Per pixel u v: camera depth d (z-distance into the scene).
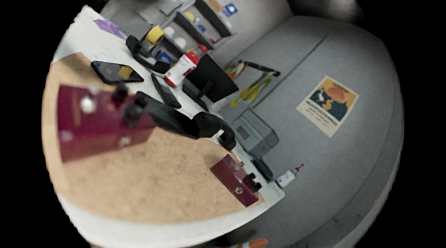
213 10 1.207
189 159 0.182
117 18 0.693
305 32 1.393
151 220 0.062
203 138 0.299
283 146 0.930
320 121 0.799
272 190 0.440
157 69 0.328
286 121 1.020
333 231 0.234
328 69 0.906
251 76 1.654
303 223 0.499
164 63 0.324
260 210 0.221
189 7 1.320
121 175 0.071
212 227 0.104
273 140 0.661
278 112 1.118
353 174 0.430
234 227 0.130
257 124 0.654
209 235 0.092
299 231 0.475
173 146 0.173
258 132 0.629
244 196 0.186
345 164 0.514
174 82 0.406
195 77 0.587
